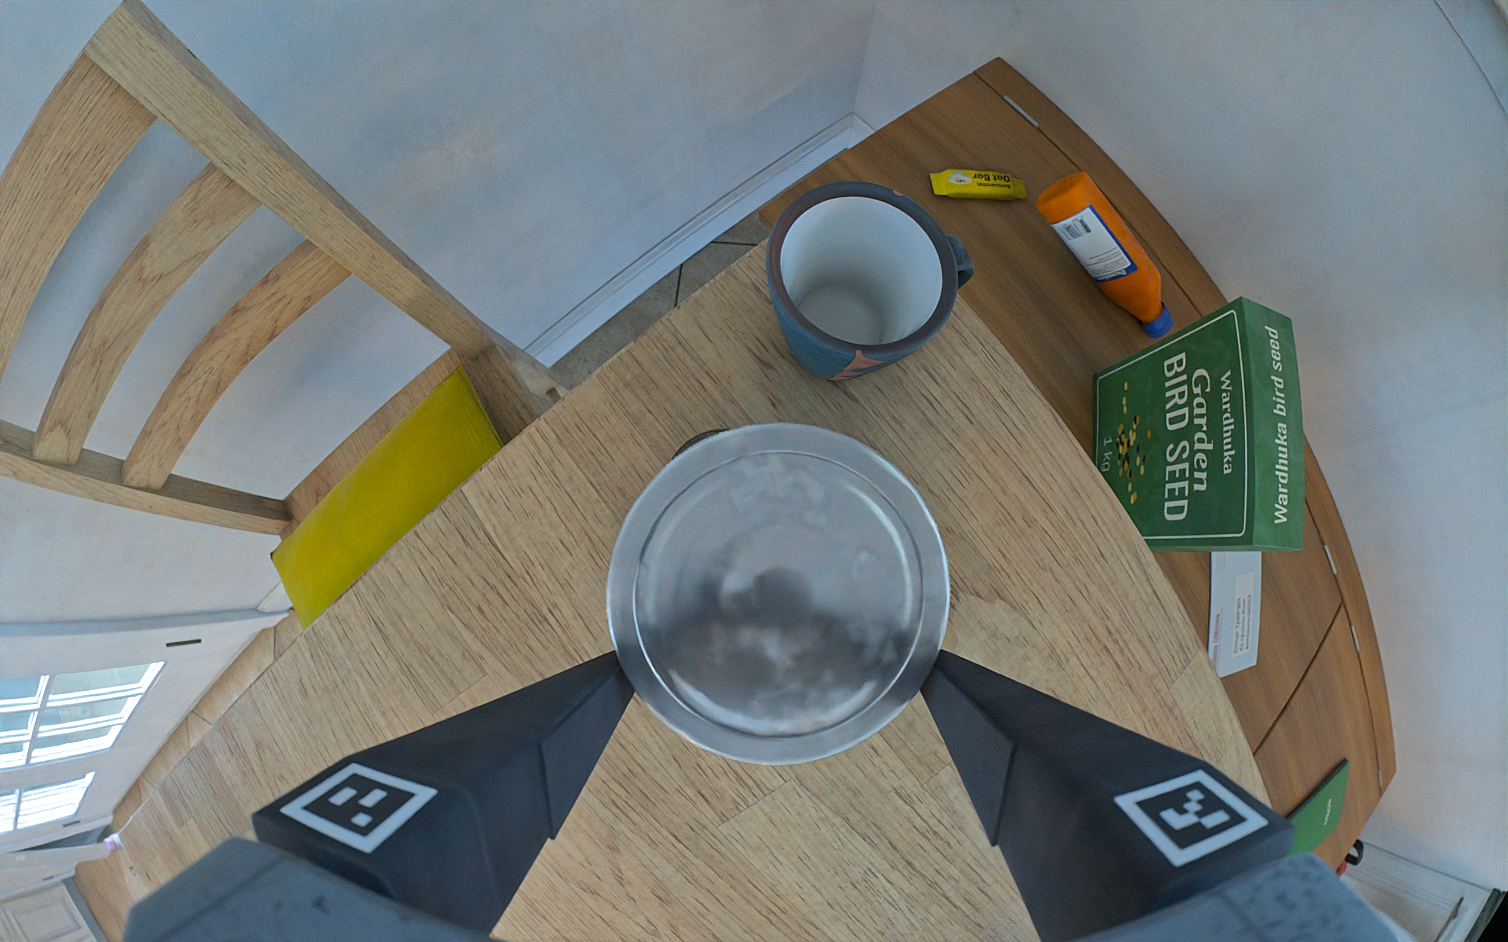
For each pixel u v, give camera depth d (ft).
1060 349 1.711
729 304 0.807
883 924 0.613
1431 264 0.577
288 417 2.089
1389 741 1.038
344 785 0.190
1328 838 1.024
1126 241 1.449
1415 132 0.429
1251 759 0.566
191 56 0.595
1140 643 0.653
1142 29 1.244
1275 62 0.830
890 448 0.749
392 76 1.269
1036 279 1.763
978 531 0.716
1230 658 1.406
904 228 0.593
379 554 1.504
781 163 3.272
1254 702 1.351
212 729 0.763
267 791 0.731
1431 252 0.559
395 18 1.111
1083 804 0.169
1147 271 1.463
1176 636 0.644
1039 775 0.213
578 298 3.128
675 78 2.089
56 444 0.822
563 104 1.842
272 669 0.774
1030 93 1.911
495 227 2.174
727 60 2.172
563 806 0.300
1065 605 0.681
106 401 1.185
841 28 2.399
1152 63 1.315
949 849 0.630
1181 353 1.172
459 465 1.570
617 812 0.690
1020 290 1.762
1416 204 0.552
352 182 1.478
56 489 0.869
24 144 0.371
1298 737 1.254
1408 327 0.775
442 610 0.767
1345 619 1.311
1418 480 0.879
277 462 2.242
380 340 2.205
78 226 0.760
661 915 0.650
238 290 1.421
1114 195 1.793
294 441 2.239
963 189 1.784
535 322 3.021
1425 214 0.528
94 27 0.454
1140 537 0.684
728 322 0.802
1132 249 1.452
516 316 2.841
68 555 1.326
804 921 0.629
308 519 1.633
